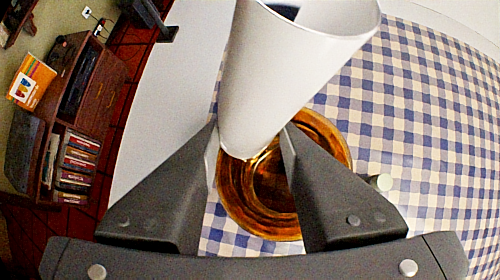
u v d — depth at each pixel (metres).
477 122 0.507
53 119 1.065
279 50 0.063
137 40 1.889
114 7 1.820
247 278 0.054
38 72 0.992
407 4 0.627
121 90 1.779
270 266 0.057
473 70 0.542
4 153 0.952
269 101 0.091
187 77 0.649
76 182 1.348
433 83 0.553
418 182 0.505
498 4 0.313
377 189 0.424
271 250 0.516
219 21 0.684
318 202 0.086
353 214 0.077
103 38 1.829
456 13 0.558
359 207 0.080
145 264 0.055
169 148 0.606
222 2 0.704
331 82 0.592
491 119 0.498
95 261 0.052
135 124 0.638
